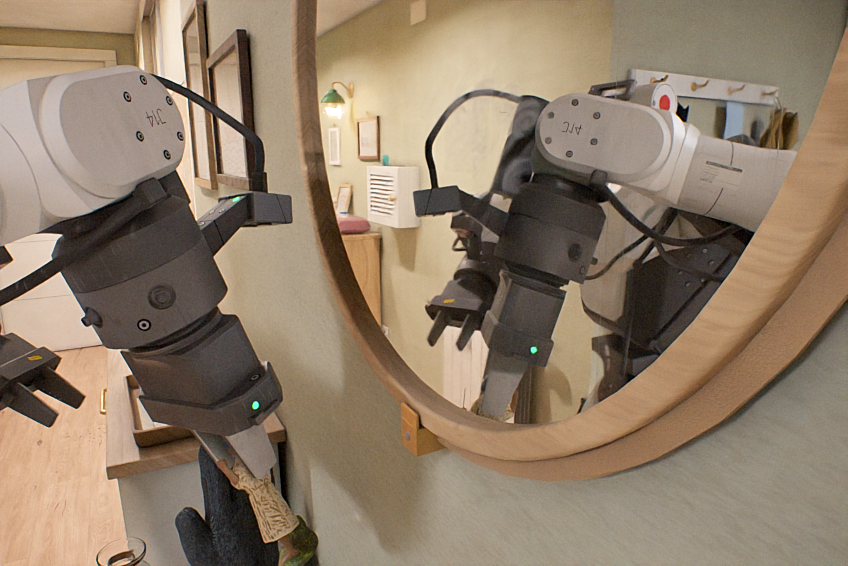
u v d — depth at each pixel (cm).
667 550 25.3
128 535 82.5
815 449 19.1
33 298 395.7
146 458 81.0
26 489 237.9
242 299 112.7
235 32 83.9
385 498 55.6
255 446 42.1
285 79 70.3
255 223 44.3
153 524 84.0
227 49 90.7
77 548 202.2
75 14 330.7
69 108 26.3
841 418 18.2
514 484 35.6
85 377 362.0
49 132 25.4
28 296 393.6
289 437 89.5
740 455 21.6
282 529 43.5
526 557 35.3
